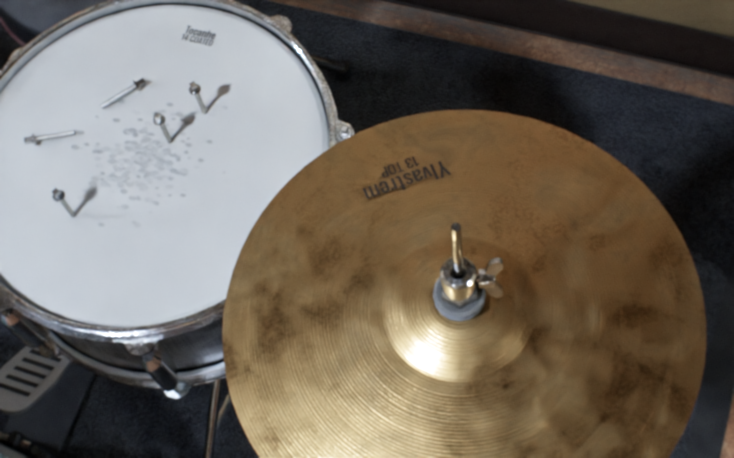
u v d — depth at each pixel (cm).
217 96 109.5
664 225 77.3
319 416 73.2
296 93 108.7
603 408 71.5
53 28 113.9
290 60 110.4
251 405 74.7
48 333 111.7
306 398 73.9
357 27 190.5
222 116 108.4
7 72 112.4
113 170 107.1
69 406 165.8
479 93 182.5
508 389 71.9
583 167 79.6
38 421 165.3
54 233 104.8
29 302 102.2
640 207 77.9
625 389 72.0
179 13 114.4
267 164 105.6
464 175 79.5
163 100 110.0
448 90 183.3
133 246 103.4
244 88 109.6
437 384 72.5
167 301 100.6
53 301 101.8
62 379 167.8
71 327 99.3
